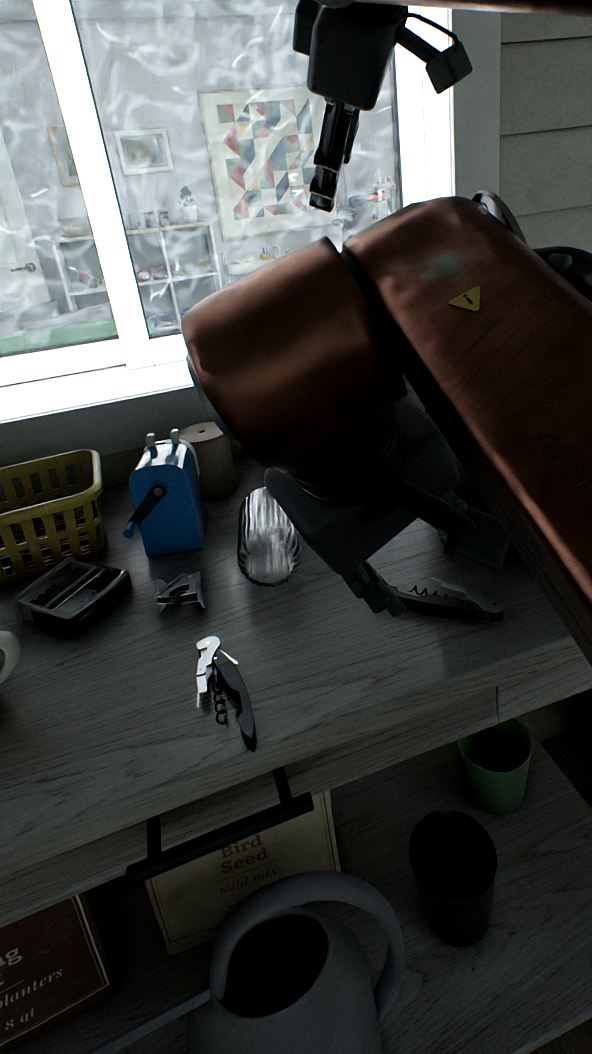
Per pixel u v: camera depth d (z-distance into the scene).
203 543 0.674
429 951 0.828
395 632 0.510
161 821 0.452
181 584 0.582
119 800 0.396
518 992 0.781
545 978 0.791
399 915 0.869
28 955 0.748
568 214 0.964
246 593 0.583
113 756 0.427
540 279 0.192
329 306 0.216
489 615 0.507
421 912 0.870
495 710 0.533
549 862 0.913
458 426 0.180
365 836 0.974
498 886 0.890
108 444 0.842
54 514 0.752
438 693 0.455
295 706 0.449
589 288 0.202
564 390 0.162
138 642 0.535
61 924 0.755
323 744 0.434
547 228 0.959
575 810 0.979
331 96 0.487
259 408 0.222
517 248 0.207
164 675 0.494
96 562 0.668
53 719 0.465
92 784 0.408
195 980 0.829
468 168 0.880
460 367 0.180
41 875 0.433
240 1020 0.624
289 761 0.429
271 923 0.750
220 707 0.456
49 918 0.745
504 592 0.543
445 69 0.455
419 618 0.523
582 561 0.135
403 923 0.860
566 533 0.140
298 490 0.319
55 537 0.639
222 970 0.631
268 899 0.628
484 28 0.825
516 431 0.160
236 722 0.441
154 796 0.400
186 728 0.442
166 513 0.646
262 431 0.227
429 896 0.798
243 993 0.769
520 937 0.832
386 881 0.910
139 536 0.710
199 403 0.865
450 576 0.573
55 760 0.430
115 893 0.941
